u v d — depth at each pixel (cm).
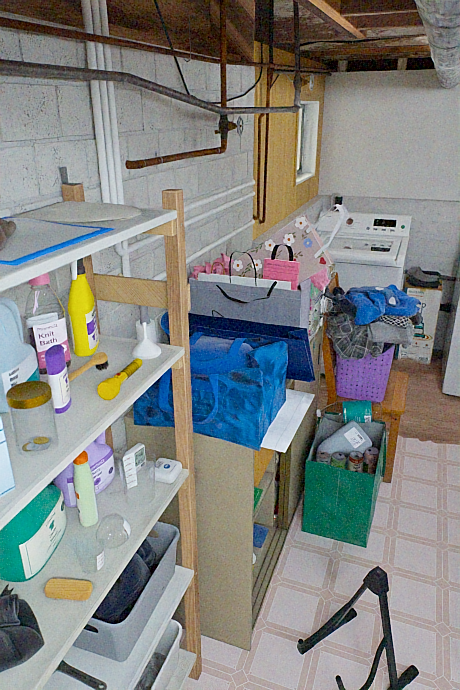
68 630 103.7
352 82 389.1
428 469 292.1
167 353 129.7
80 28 128.3
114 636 131.8
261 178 280.6
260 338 167.6
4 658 94.8
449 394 363.3
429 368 404.4
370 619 207.4
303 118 386.7
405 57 357.8
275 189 308.8
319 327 240.3
